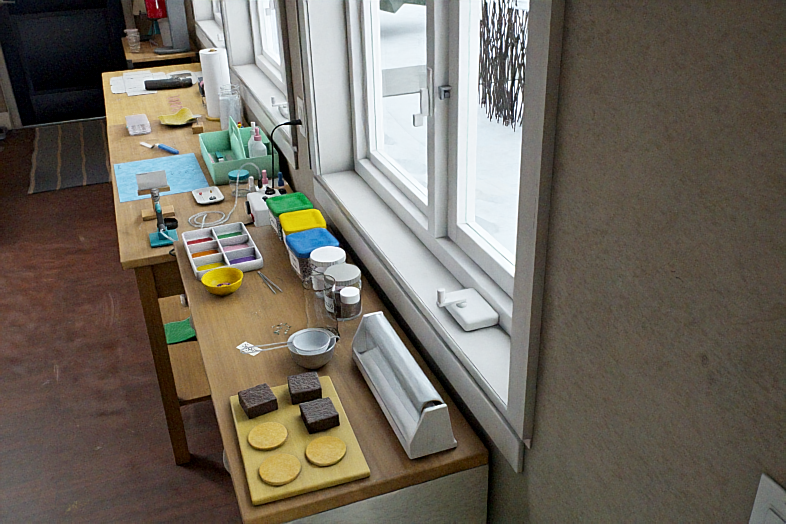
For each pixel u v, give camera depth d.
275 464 1.276
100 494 2.435
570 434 1.061
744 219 0.676
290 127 2.426
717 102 0.680
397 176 1.994
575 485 1.076
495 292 1.500
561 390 1.062
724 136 0.680
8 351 3.187
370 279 1.917
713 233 0.716
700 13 0.680
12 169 5.179
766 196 0.647
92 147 5.536
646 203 0.804
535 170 0.979
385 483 1.267
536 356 1.109
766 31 0.615
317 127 2.156
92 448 2.632
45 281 3.730
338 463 1.283
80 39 5.912
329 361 1.574
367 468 1.271
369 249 1.830
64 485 2.476
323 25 2.036
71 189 4.817
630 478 0.935
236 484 1.266
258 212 2.250
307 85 2.120
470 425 1.384
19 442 2.671
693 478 0.816
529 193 1.016
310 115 2.156
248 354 1.605
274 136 2.757
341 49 2.082
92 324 3.360
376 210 1.981
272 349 1.619
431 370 1.538
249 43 3.481
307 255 1.826
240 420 1.391
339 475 1.258
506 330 1.449
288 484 1.243
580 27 0.857
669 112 0.743
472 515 1.380
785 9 0.594
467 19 1.466
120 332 3.294
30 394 2.918
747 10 0.629
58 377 3.011
